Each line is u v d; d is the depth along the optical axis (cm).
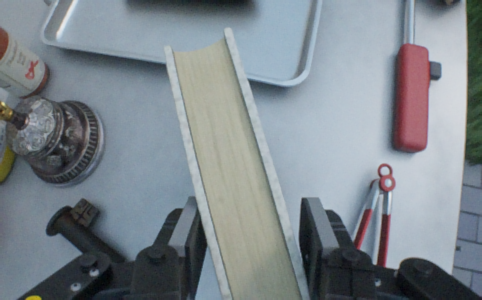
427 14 34.3
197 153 11.9
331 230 9.7
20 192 32.7
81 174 31.4
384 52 33.4
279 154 31.5
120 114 34.0
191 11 36.6
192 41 35.5
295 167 31.0
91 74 35.7
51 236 29.1
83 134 30.8
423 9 34.5
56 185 31.6
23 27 51.1
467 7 129.0
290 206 30.1
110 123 33.8
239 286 10.6
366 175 30.2
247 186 11.5
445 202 28.8
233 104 12.3
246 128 12.0
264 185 11.4
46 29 35.6
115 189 31.9
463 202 108.2
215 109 12.3
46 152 27.4
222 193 11.5
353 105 32.1
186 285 9.3
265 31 35.0
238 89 12.5
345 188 30.1
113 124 33.8
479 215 106.8
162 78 34.7
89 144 31.2
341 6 35.3
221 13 36.2
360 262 8.0
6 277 30.3
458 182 29.1
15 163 33.7
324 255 9.0
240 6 36.2
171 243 9.2
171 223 11.1
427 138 28.6
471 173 110.5
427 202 28.9
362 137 31.2
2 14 46.1
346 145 31.1
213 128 12.1
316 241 9.2
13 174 33.4
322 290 8.7
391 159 30.4
